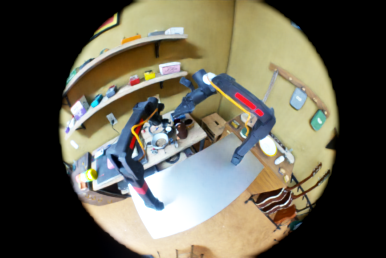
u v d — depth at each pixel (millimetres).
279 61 435
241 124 872
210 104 1290
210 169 560
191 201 414
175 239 504
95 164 401
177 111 355
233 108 1221
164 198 409
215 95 1220
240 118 933
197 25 438
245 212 797
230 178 516
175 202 401
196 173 538
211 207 390
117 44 241
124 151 184
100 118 462
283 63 412
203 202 413
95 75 256
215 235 581
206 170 554
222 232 609
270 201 605
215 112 1511
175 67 544
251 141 373
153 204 272
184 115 857
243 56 717
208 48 669
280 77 512
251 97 264
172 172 531
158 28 332
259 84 745
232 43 711
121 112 597
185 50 587
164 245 378
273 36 314
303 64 238
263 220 615
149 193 269
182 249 370
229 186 480
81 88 195
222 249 361
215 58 796
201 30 491
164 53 517
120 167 194
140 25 237
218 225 701
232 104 1206
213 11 340
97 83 305
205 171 550
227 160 605
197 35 519
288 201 409
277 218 461
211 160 604
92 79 251
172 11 251
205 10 318
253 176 513
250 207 840
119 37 210
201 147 913
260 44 481
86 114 254
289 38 195
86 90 246
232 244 412
